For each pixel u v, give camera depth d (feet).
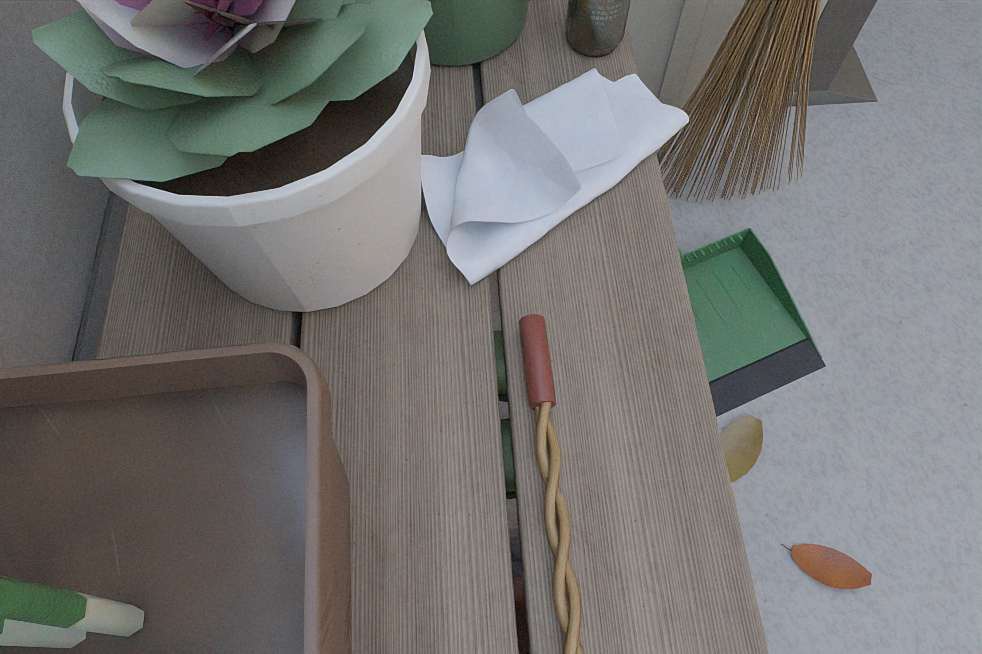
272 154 1.270
